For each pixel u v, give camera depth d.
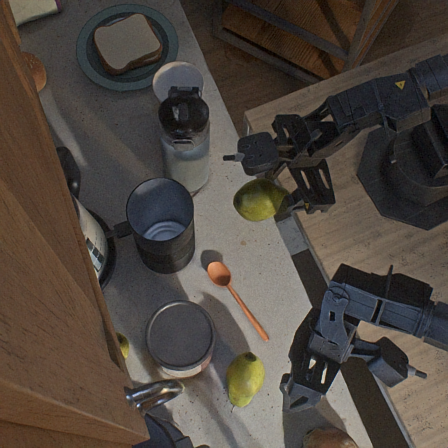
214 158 1.287
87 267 0.667
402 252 1.178
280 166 1.045
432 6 2.516
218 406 1.122
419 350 1.116
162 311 1.041
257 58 2.428
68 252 0.508
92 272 0.678
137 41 1.340
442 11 2.508
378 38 2.461
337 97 0.885
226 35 2.433
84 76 1.352
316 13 2.195
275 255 1.217
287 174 1.231
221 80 2.395
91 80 1.349
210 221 1.241
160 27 1.377
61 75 1.353
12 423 0.255
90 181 1.269
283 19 2.185
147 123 1.314
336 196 1.216
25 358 0.218
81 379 0.329
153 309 1.181
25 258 0.334
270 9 2.200
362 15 1.924
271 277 1.203
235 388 1.074
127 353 1.112
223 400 1.125
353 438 1.103
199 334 1.028
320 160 0.957
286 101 1.286
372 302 0.796
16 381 0.194
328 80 1.304
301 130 0.917
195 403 1.123
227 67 2.415
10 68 0.556
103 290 1.193
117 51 1.332
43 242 0.388
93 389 0.361
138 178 1.272
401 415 1.078
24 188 0.379
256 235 1.231
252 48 2.414
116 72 1.323
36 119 0.653
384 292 0.799
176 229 1.231
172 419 1.114
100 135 1.304
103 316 0.650
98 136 1.303
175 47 1.358
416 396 1.089
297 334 0.894
